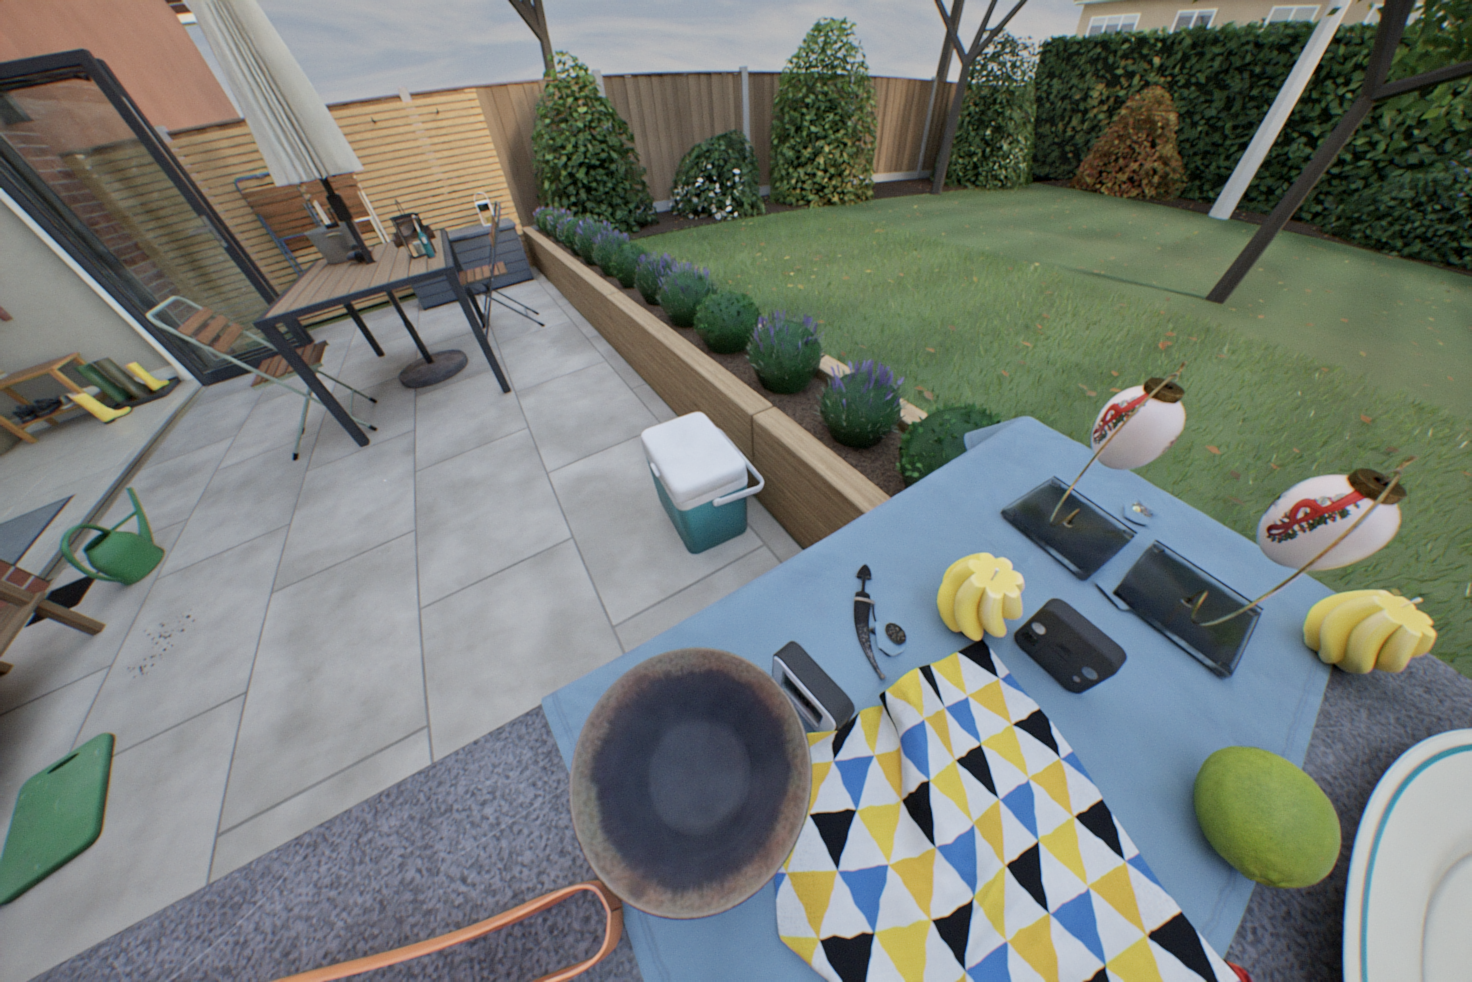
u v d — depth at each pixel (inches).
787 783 7.51
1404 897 5.65
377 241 137.08
